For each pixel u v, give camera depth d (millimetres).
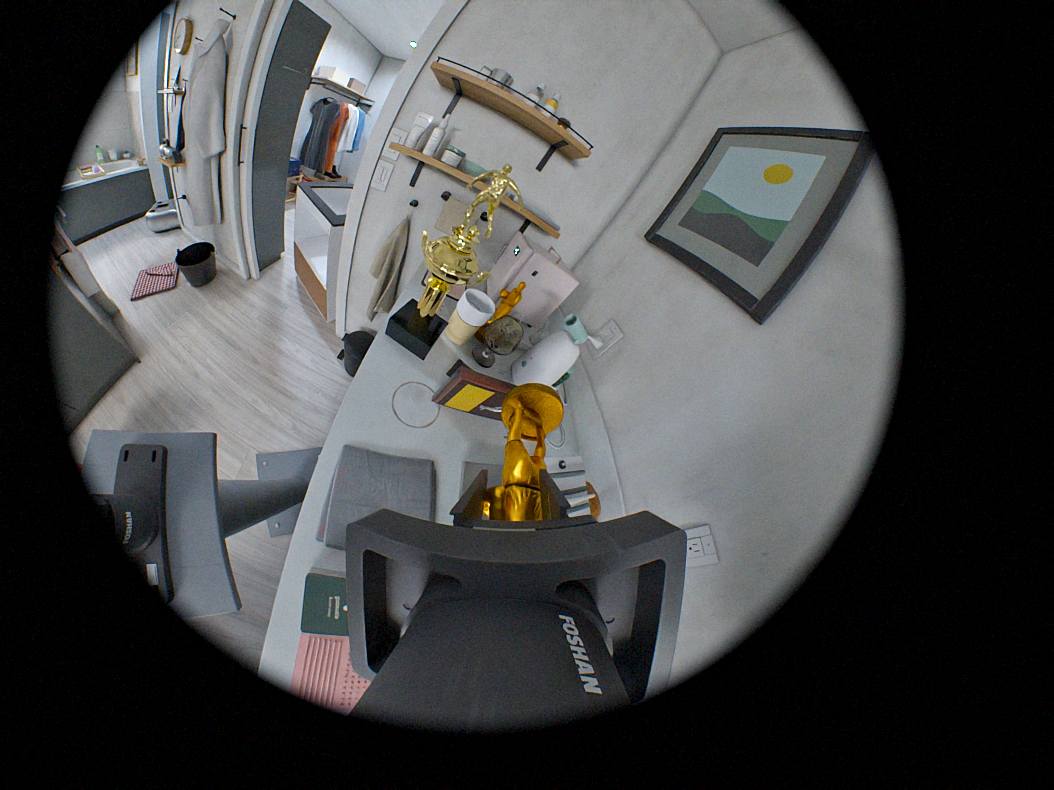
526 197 643
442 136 453
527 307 636
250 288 899
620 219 601
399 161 571
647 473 218
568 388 539
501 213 687
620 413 356
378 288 822
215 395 416
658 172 443
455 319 436
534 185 613
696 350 247
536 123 414
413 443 256
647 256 448
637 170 508
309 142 1510
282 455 498
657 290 390
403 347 383
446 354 429
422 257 811
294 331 975
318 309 1140
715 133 191
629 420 325
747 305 152
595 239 712
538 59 319
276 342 847
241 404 504
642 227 489
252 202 686
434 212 694
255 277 941
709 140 228
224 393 461
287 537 250
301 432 642
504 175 224
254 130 394
